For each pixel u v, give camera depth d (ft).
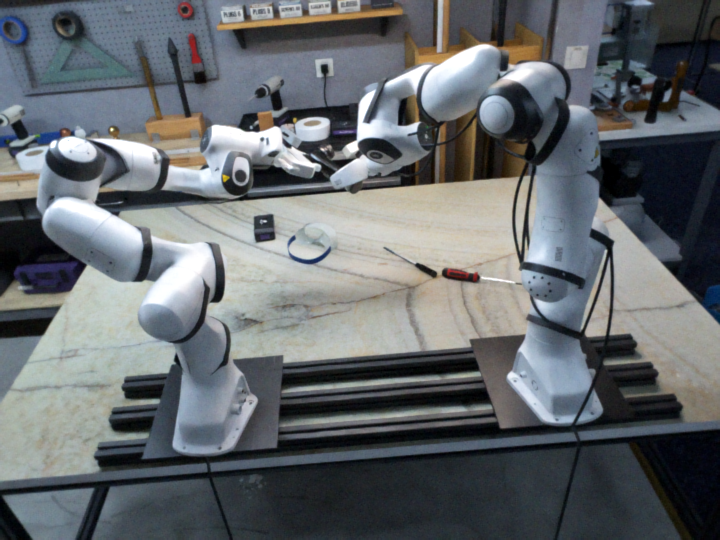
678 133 7.910
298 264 6.124
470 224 6.565
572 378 3.870
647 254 5.781
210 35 8.436
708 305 7.659
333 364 4.612
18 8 8.072
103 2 8.064
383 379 4.579
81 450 4.202
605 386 4.140
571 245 3.360
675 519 6.017
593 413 3.922
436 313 5.239
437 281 5.664
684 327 4.825
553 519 6.136
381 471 6.811
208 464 3.785
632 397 4.059
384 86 4.189
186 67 8.613
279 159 4.719
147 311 3.325
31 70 8.563
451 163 9.746
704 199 8.566
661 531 5.935
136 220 7.302
